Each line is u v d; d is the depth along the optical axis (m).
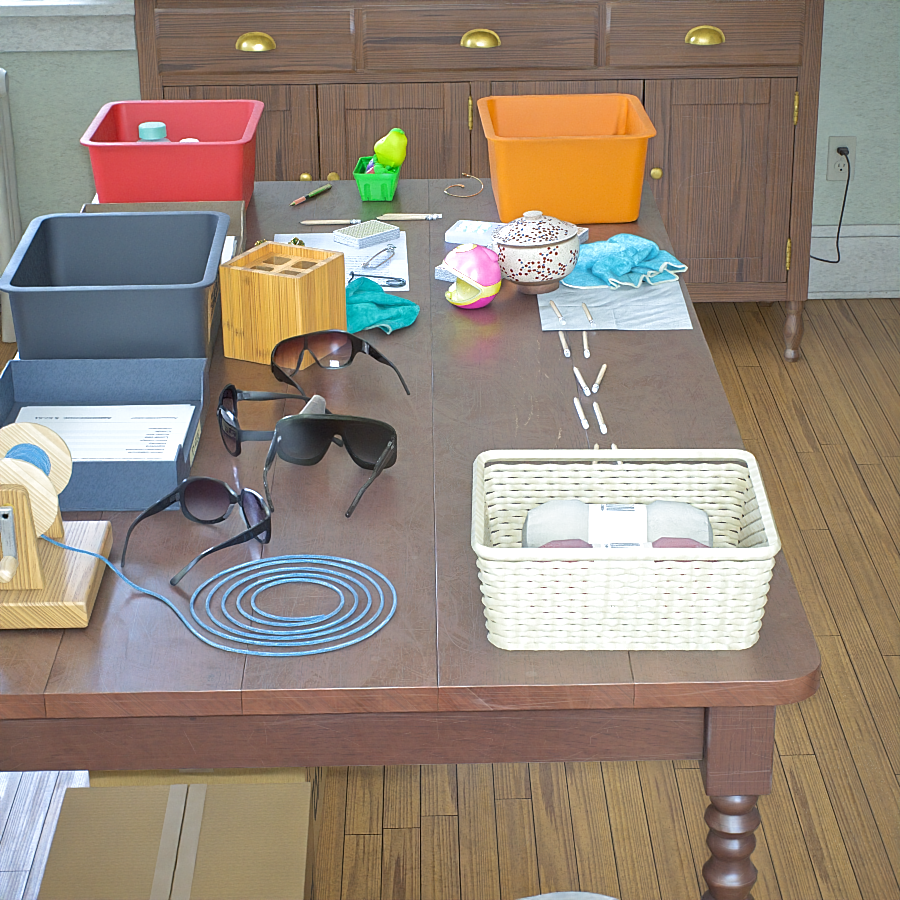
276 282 2.823
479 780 3.328
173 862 2.704
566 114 3.642
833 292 5.418
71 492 2.437
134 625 2.185
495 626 2.116
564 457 2.287
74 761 2.173
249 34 4.670
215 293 2.910
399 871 3.102
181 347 2.761
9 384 2.720
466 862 3.121
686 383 2.798
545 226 3.092
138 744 2.166
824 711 3.513
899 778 3.320
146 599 2.239
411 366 2.868
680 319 3.027
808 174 4.825
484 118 3.499
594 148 3.397
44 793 3.308
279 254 2.941
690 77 4.734
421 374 2.839
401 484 2.507
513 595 2.095
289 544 2.359
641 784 3.312
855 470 4.424
